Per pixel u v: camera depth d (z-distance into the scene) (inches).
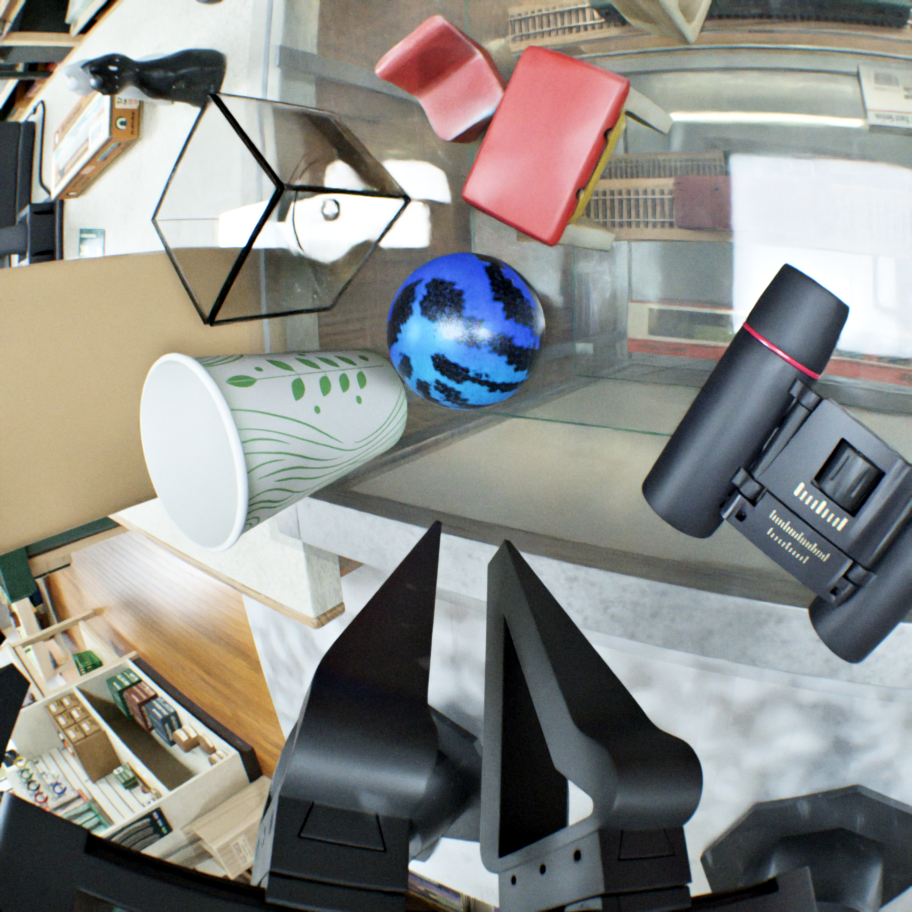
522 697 4.91
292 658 24.27
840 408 6.05
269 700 93.29
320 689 3.05
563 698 4.02
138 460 11.44
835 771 12.09
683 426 7.61
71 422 9.94
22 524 9.03
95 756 98.58
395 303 8.40
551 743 3.96
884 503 5.90
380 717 3.02
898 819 10.63
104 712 118.96
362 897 2.37
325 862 2.44
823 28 11.38
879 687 11.18
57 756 101.93
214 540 8.93
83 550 137.40
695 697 14.22
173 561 100.62
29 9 67.58
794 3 10.64
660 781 3.26
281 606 17.69
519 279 8.35
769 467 6.73
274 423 8.37
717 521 7.59
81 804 89.55
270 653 25.28
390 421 10.98
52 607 191.07
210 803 93.83
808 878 3.15
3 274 8.15
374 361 11.10
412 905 52.47
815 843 11.78
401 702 3.40
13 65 81.25
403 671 3.71
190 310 12.12
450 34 7.60
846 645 6.48
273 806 2.80
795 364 6.40
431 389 8.39
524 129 6.99
